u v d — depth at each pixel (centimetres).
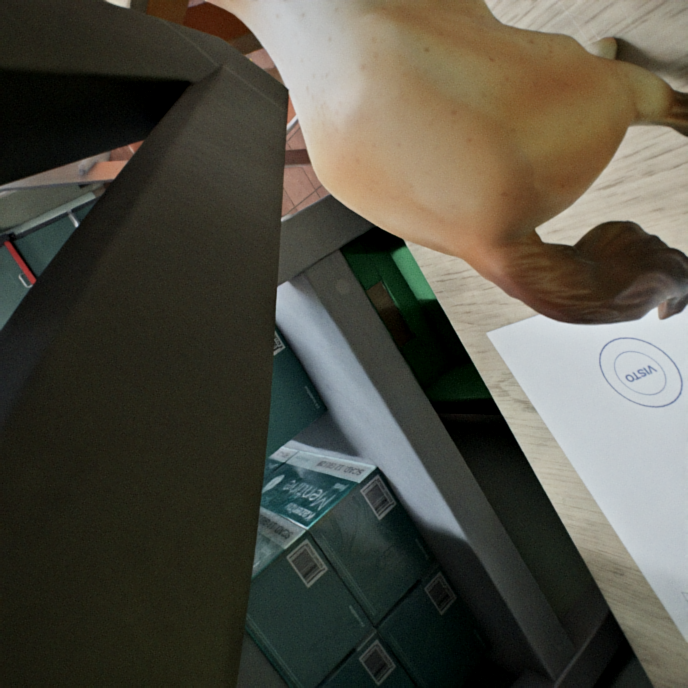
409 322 91.7
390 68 10.0
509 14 20.3
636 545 31.7
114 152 351.6
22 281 379.0
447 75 9.9
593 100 11.0
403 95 10.1
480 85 10.0
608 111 11.1
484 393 76.6
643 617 35.5
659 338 23.1
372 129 10.6
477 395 77.4
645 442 26.9
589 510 33.6
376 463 44.4
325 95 11.0
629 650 46.9
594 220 22.5
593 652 43.9
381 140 10.7
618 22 17.7
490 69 10.2
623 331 24.3
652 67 17.7
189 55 5.2
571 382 28.5
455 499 39.3
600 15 18.0
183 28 5.7
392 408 37.5
